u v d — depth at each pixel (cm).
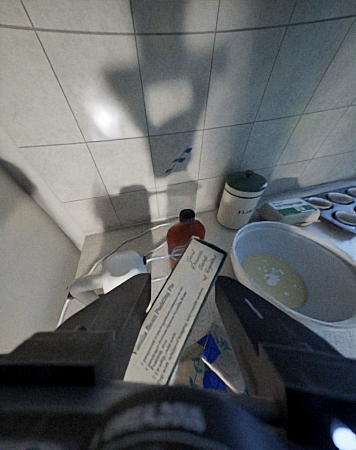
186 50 29.4
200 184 51.6
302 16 31.2
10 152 34.0
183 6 26.3
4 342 28.5
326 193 61.6
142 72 29.7
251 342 6.5
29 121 30.6
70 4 23.8
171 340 9.8
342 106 45.9
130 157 39.5
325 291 33.2
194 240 13.1
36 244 39.1
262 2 28.5
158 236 52.0
